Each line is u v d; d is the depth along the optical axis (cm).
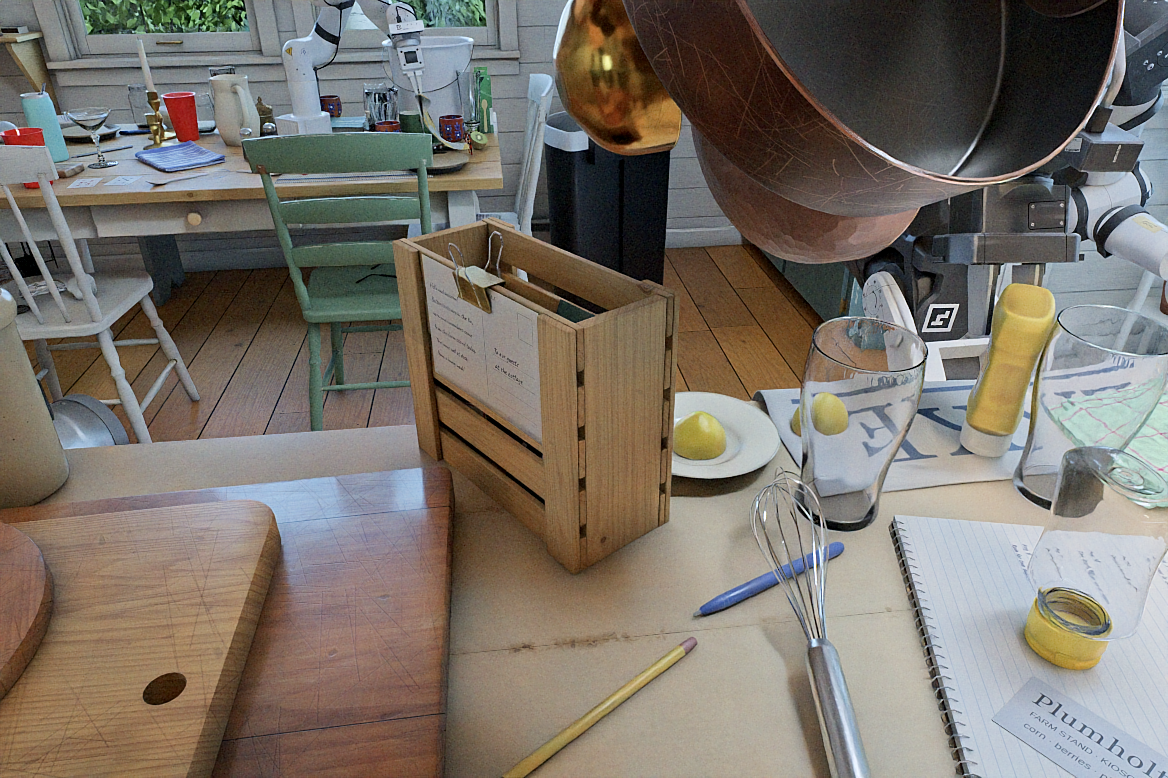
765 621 56.2
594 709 49.1
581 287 62.9
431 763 42.7
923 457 72.9
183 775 39.5
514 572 60.7
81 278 202.4
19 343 65.5
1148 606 55.9
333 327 254.2
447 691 50.8
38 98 222.8
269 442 76.6
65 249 196.8
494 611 57.2
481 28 340.1
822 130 26.3
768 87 25.9
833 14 33.0
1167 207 255.3
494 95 348.2
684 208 382.4
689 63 27.4
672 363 58.5
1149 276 238.1
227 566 52.6
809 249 48.4
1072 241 67.9
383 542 58.5
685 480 70.7
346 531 59.7
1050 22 35.5
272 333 309.4
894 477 70.3
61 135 230.3
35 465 67.4
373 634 50.8
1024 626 54.3
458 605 57.8
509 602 58.0
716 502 67.9
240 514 57.4
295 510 62.2
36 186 206.7
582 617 56.6
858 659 53.2
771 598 58.1
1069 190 67.6
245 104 236.9
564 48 49.8
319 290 227.8
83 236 215.1
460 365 65.0
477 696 50.8
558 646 54.4
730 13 24.8
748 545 63.2
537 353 55.4
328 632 51.1
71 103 330.0
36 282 234.8
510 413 61.1
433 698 46.4
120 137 259.4
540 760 46.2
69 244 196.3
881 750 47.3
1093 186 126.5
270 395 267.6
